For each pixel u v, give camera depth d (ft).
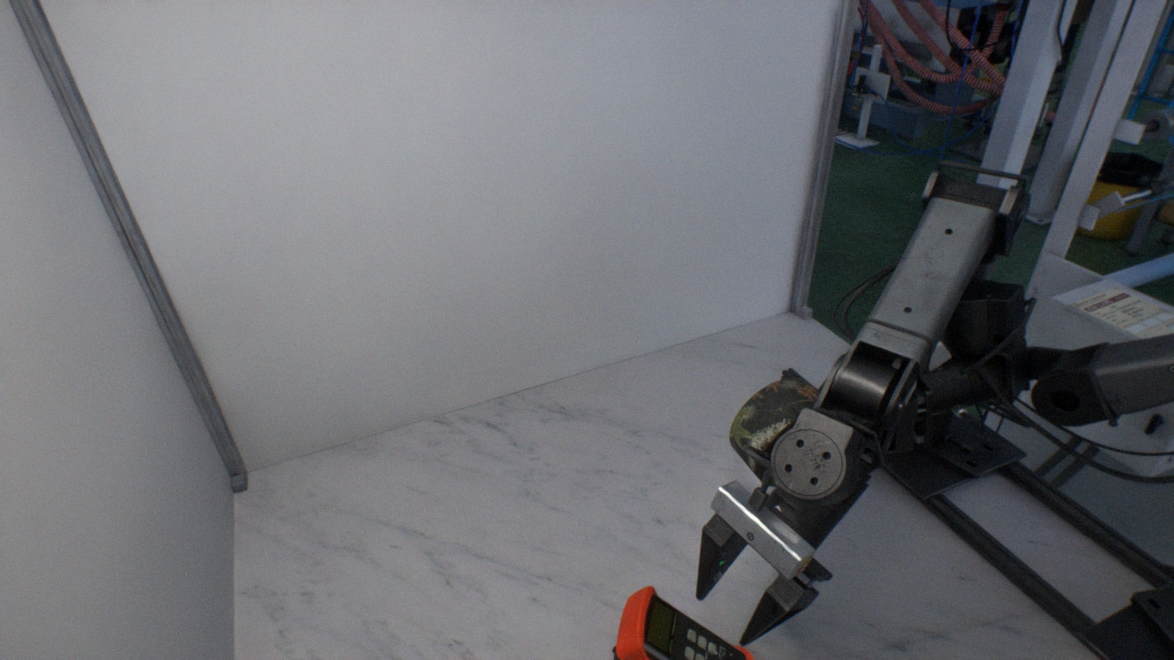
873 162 14.206
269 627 2.623
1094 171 4.772
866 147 14.972
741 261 3.913
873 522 2.884
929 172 13.595
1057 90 13.063
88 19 2.226
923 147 14.786
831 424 1.796
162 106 2.430
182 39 2.353
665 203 3.500
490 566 2.804
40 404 1.583
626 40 2.977
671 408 3.571
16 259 1.663
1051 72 7.772
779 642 2.461
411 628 2.587
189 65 2.399
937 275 2.076
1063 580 2.604
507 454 3.350
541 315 3.554
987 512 2.894
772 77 3.365
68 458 1.649
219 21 2.368
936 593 2.589
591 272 3.539
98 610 1.587
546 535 2.922
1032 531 2.801
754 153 3.559
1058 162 11.027
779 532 1.843
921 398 2.231
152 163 2.509
